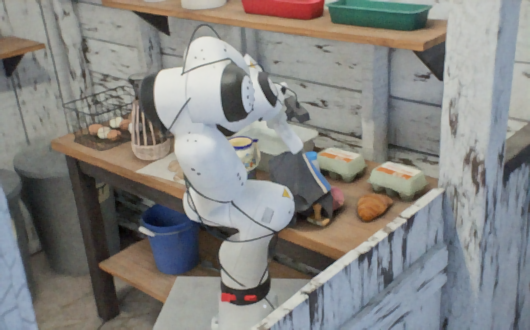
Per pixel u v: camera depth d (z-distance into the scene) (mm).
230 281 1514
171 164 2305
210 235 2975
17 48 2927
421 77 2147
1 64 3159
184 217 2806
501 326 1763
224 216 1438
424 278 1397
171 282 2655
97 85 3454
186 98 1197
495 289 1665
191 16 2253
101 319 2964
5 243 571
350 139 2435
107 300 2911
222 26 2676
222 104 1184
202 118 1212
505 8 1235
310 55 2423
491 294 1554
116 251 3411
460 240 1460
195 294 1745
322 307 1152
